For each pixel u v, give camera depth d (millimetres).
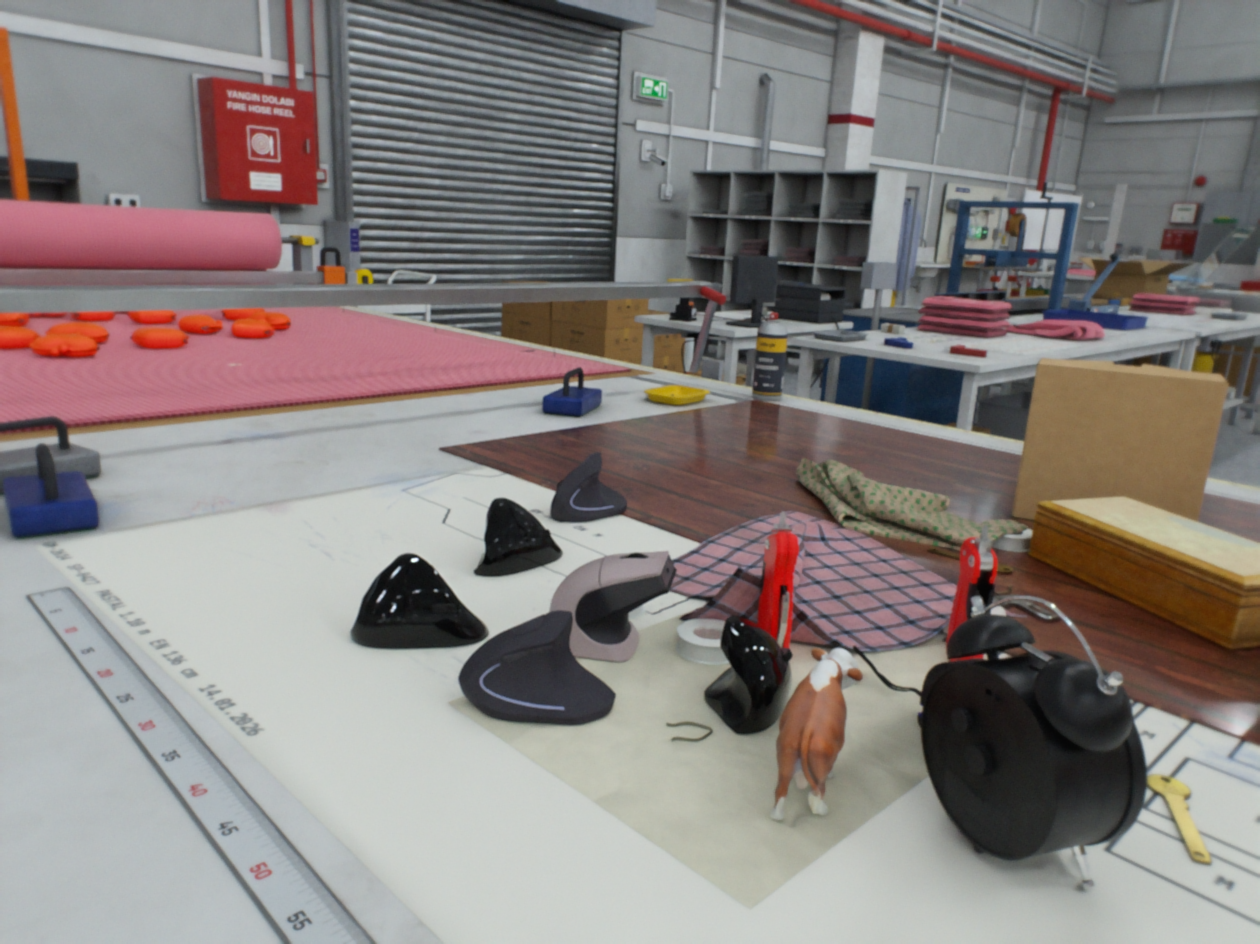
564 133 8053
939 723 604
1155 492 1204
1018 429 4711
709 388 2183
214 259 3464
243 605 886
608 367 2369
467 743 676
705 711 736
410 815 594
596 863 559
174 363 2077
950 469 1530
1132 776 535
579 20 7913
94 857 546
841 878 558
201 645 803
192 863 544
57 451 1235
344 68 6584
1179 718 771
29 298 1255
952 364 3345
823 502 1287
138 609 867
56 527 1037
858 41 10304
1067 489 1248
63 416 1543
